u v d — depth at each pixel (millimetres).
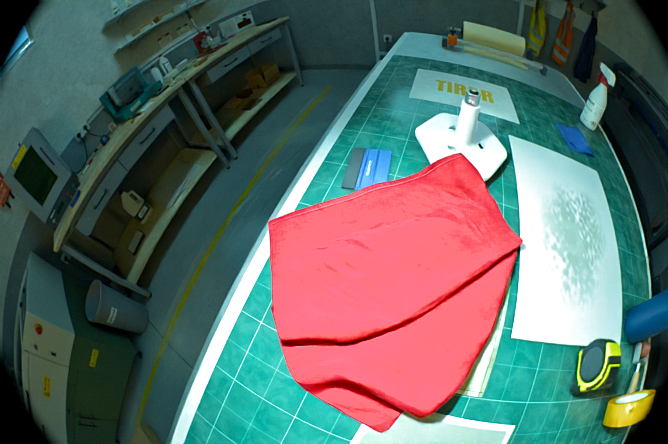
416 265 294
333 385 231
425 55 681
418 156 408
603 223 247
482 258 276
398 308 267
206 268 1374
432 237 304
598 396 98
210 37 1640
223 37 1875
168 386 932
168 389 920
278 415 218
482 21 1387
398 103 512
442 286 264
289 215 381
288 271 315
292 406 225
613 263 202
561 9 723
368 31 2038
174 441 182
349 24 2030
